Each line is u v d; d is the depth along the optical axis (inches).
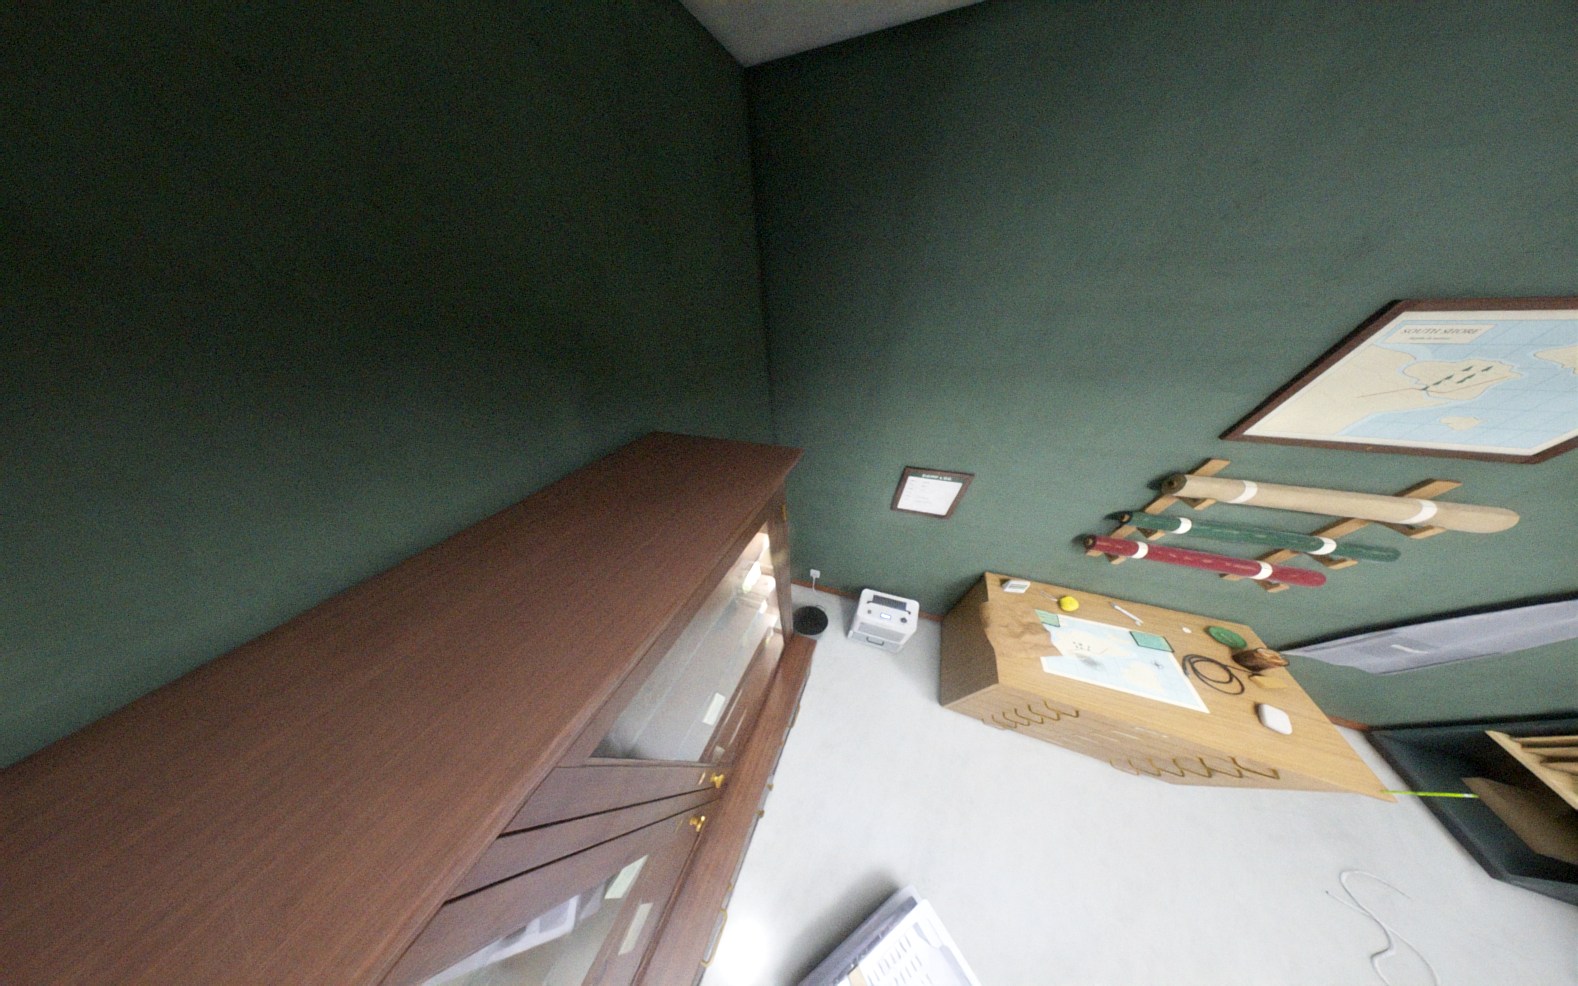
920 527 63.13
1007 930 46.67
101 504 9.47
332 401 12.73
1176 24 20.34
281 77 10.11
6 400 8.14
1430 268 23.77
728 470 21.94
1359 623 47.21
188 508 10.68
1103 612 56.80
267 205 10.47
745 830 36.90
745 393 43.69
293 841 7.52
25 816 8.08
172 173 9.12
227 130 9.61
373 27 11.30
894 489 57.90
